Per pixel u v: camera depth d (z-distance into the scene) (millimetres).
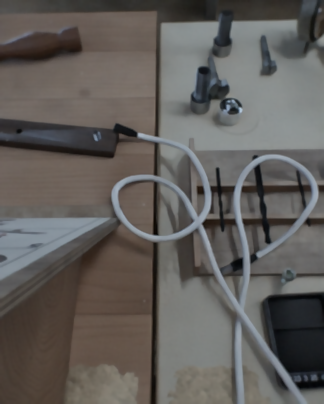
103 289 361
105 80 508
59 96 494
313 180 406
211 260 366
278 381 329
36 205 411
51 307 282
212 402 325
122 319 347
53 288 287
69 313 331
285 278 362
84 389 316
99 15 581
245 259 367
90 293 360
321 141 471
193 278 385
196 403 326
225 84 491
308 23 504
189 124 491
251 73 536
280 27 587
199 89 466
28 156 445
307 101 506
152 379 363
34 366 246
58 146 436
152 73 512
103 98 492
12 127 451
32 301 244
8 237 242
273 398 329
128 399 313
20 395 223
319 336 352
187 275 387
